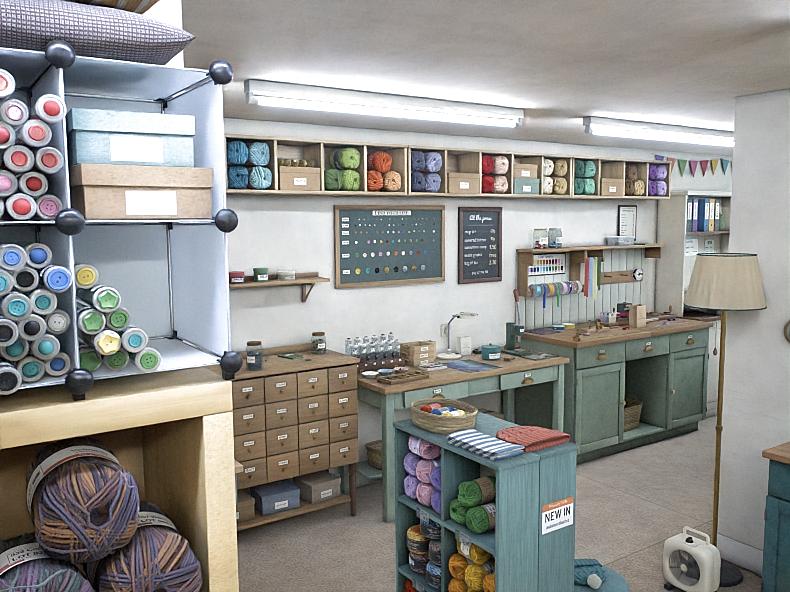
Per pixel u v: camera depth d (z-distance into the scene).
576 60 2.601
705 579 3.196
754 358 3.445
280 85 2.962
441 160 4.573
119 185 1.043
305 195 4.290
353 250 4.500
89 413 1.031
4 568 1.027
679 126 4.485
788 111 3.233
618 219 5.901
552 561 2.430
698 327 5.609
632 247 5.770
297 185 3.998
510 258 5.273
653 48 2.426
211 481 1.145
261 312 4.195
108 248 1.314
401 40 2.288
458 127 4.477
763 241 3.369
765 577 2.996
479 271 5.102
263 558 3.697
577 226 5.648
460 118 3.523
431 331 4.917
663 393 5.515
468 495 2.419
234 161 3.806
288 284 4.278
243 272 3.988
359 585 3.416
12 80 0.933
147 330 1.367
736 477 3.565
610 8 1.958
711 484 4.664
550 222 5.475
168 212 1.090
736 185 3.461
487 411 5.069
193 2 1.871
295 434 3.908
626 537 3.903
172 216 1.095
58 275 0.983
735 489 3.573
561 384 4.841
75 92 1.255
